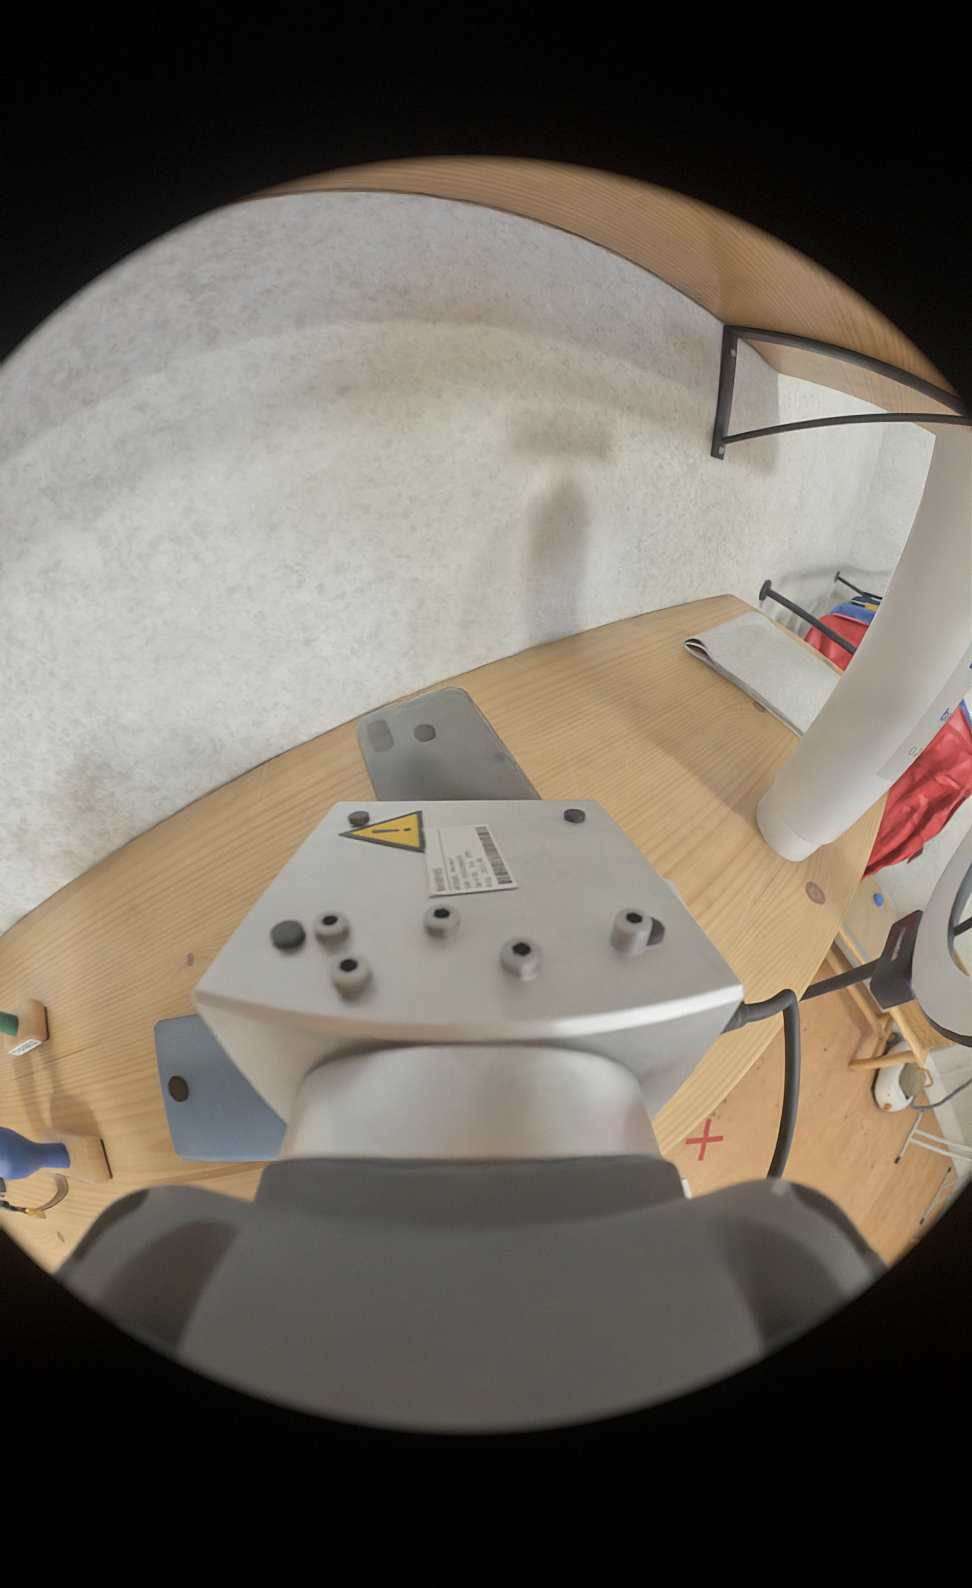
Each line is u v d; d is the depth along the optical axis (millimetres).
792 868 156
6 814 112
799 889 148
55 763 127
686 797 190
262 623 166
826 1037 905
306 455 115
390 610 204
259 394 80
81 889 166
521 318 87
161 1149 82
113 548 91
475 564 208
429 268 52
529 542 213
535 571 234
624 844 82
